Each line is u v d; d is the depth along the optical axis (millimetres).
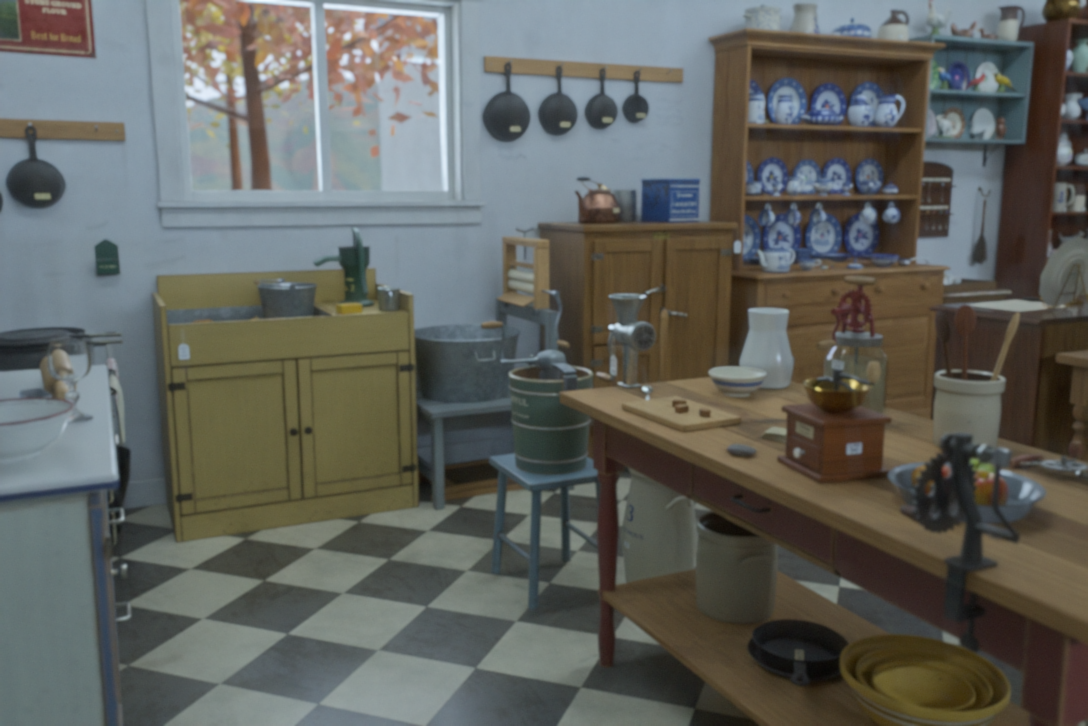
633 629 2860
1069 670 1326
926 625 2895
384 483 3874
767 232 5060
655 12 4635
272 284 3760
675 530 2962
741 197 4676
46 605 1452
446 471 4312
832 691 2090
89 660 1491
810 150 5123
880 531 1539
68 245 3713
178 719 2384
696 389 2622
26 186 3578
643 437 2197
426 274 4348
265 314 3835
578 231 4140
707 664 2205
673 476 2214
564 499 3274
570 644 2766
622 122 4653
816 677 2140
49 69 3596
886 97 5053
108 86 3686
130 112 3732
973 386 1965
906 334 5039
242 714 2404
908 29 5319
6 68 3538
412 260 4309
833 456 1794
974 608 1416
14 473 1478
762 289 4589
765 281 4589
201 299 3915
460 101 4288
